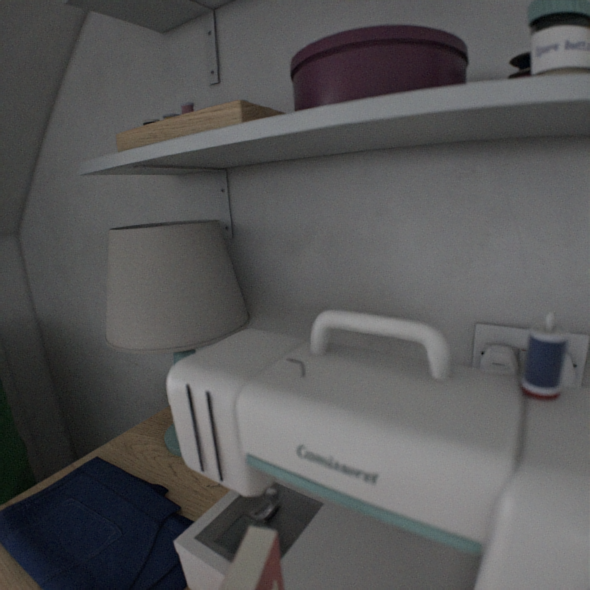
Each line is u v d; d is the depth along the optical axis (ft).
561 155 1.339
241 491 1.019
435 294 1.750
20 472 2.656
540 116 0.968
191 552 1.149
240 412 0.915
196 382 1.014
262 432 0.889
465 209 1.584
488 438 0.663
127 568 1.318
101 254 3.142
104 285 3.242
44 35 2.421
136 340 1.688
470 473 0.624
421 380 0.898
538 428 0.689
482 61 1.388
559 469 0.575
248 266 2.308
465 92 0.891
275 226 2.124
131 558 1.365
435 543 1.132
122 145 1.753
